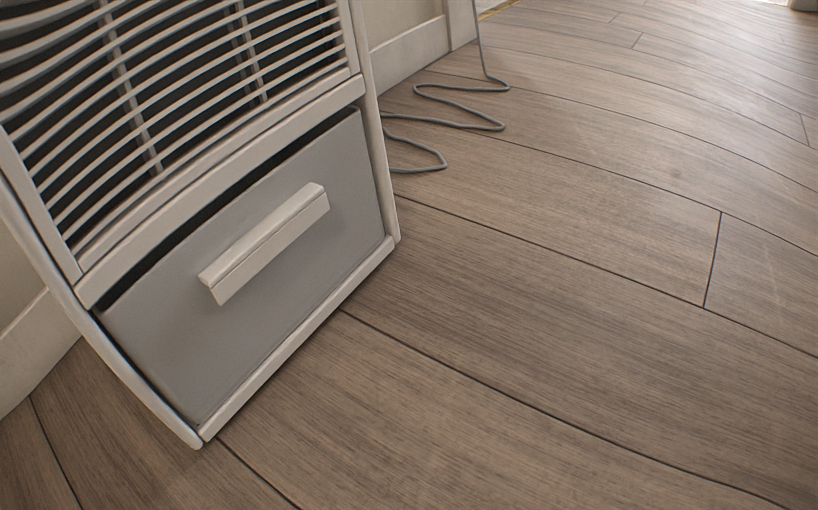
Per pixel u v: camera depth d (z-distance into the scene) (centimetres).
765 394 32.8
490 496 32.0
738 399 33.4
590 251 49.5
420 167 64.3
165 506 31.7
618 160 61.4
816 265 42.4
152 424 38.3
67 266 21.1
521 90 79.3
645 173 58.7
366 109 40.2
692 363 37.5
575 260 48.8
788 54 102.2
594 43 96.5
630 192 56.1
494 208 56.3
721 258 46.1
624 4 126.2
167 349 29.9
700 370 36.8
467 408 38.0
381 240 48.8
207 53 27.7
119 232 24.0
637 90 77.4
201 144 27.6
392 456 35.4
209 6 26.1
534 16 113.9
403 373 41.2
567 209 54.9
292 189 35.8
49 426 37.1
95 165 21.2
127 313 26.1
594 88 78.5
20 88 16.9
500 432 36.0
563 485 31.8
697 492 28.2
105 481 32.9
